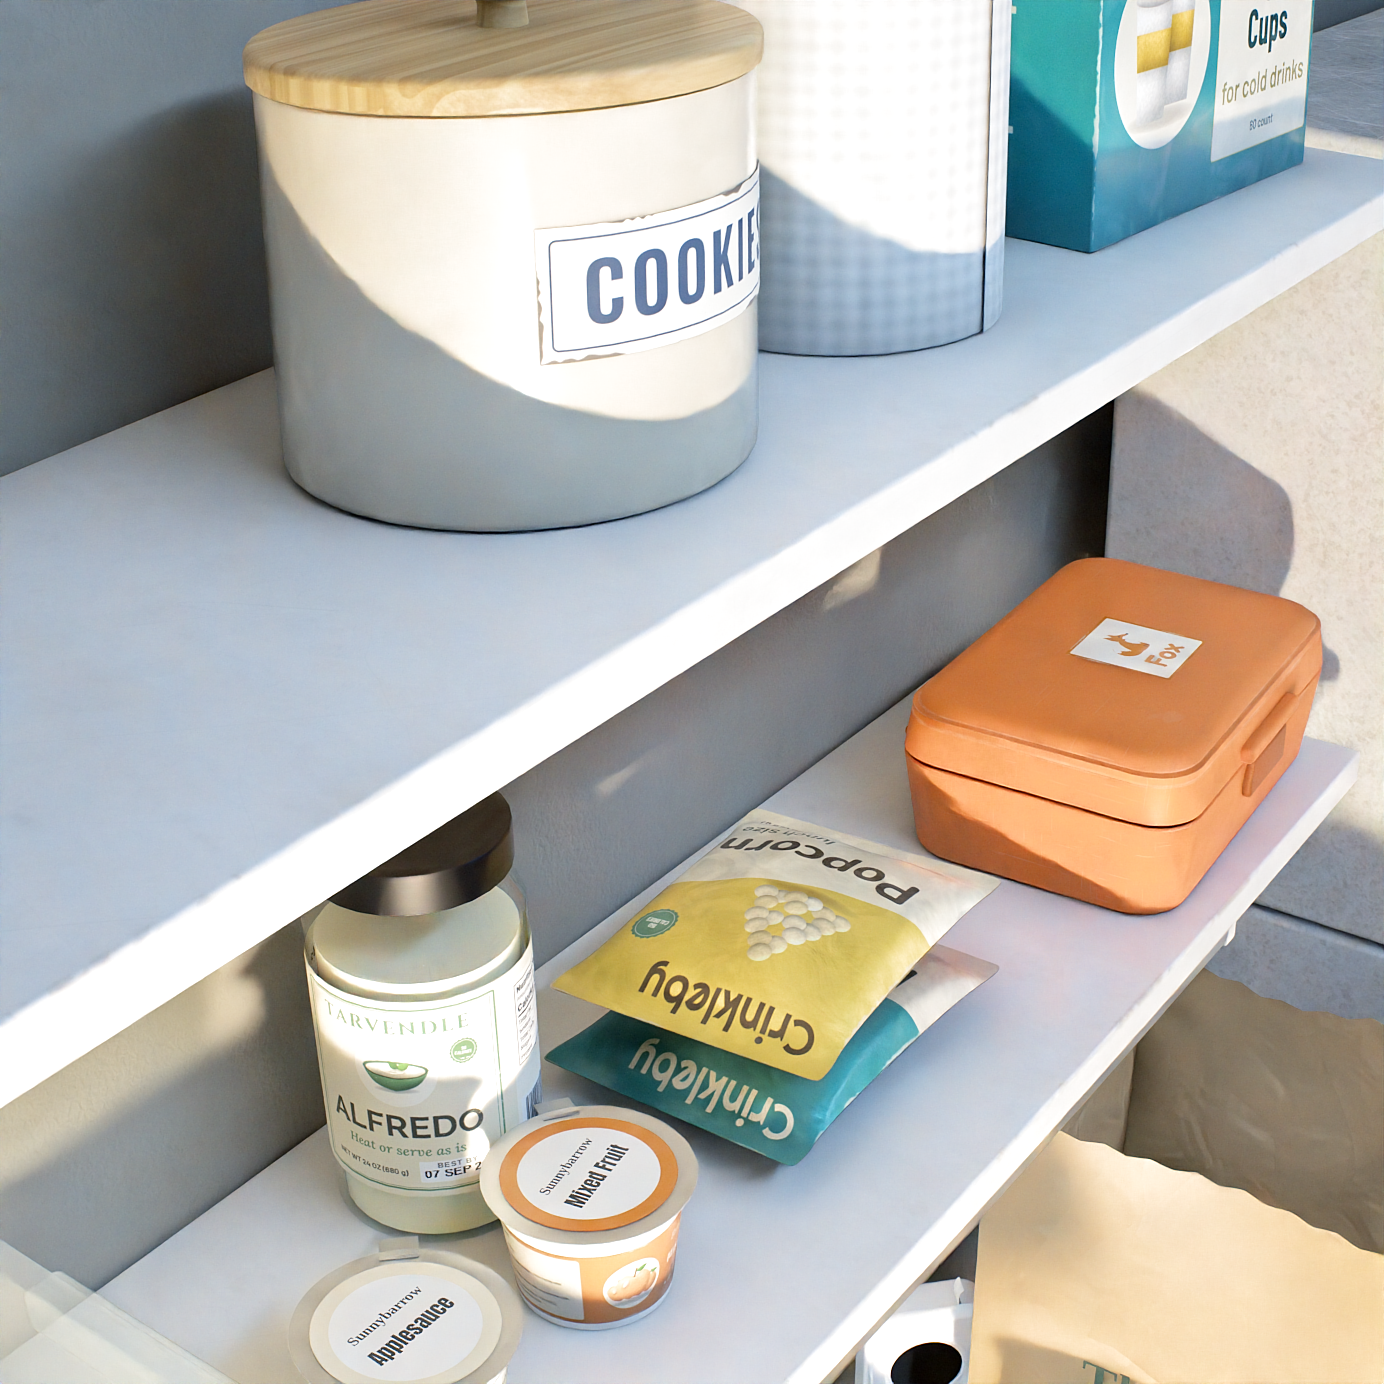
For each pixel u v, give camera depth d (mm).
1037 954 1009
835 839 988
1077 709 1040
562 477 622
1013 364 760
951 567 1250
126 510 649
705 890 920
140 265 705
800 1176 870
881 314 760
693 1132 895
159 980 453
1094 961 1003
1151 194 910
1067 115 865
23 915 452
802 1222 845
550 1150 803
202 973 464
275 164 610
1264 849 1089
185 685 546
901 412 717
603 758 1007
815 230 745
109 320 701
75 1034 436
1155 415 1265
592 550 619
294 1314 723
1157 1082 1259
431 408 612
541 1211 773
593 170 587
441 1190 817
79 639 570
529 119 575
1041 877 1051
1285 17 971
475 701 538
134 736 522
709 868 939
